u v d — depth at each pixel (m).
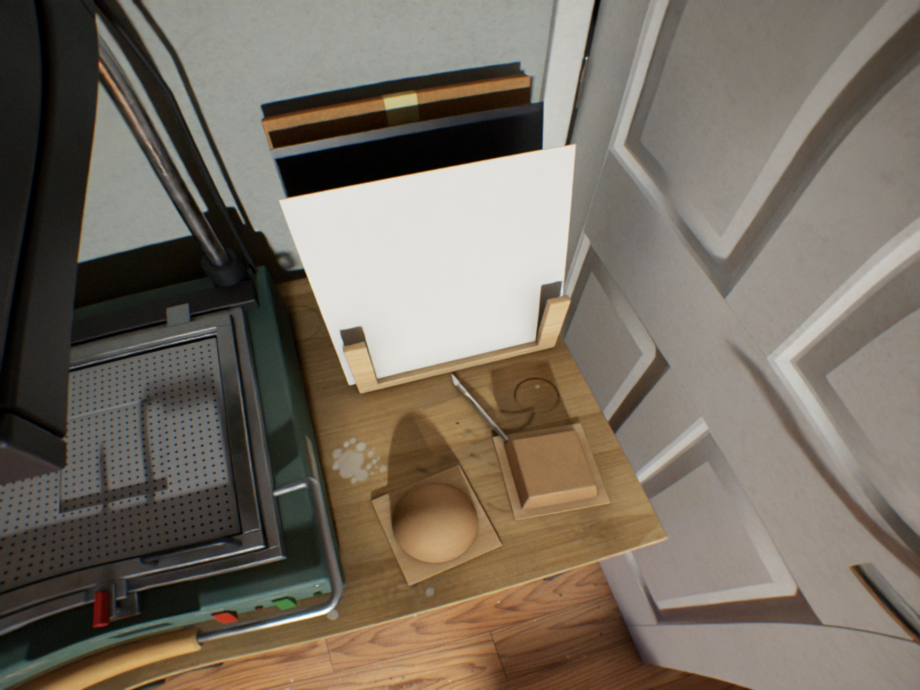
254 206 0.799
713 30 0.488
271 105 0.660
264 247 0.881
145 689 1.179
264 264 0.916
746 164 0.509
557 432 0.734
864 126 0.379
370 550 0.689
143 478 0.598
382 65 0.654
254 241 0.863
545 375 0.823
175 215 0.770
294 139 0.650
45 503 0.576
